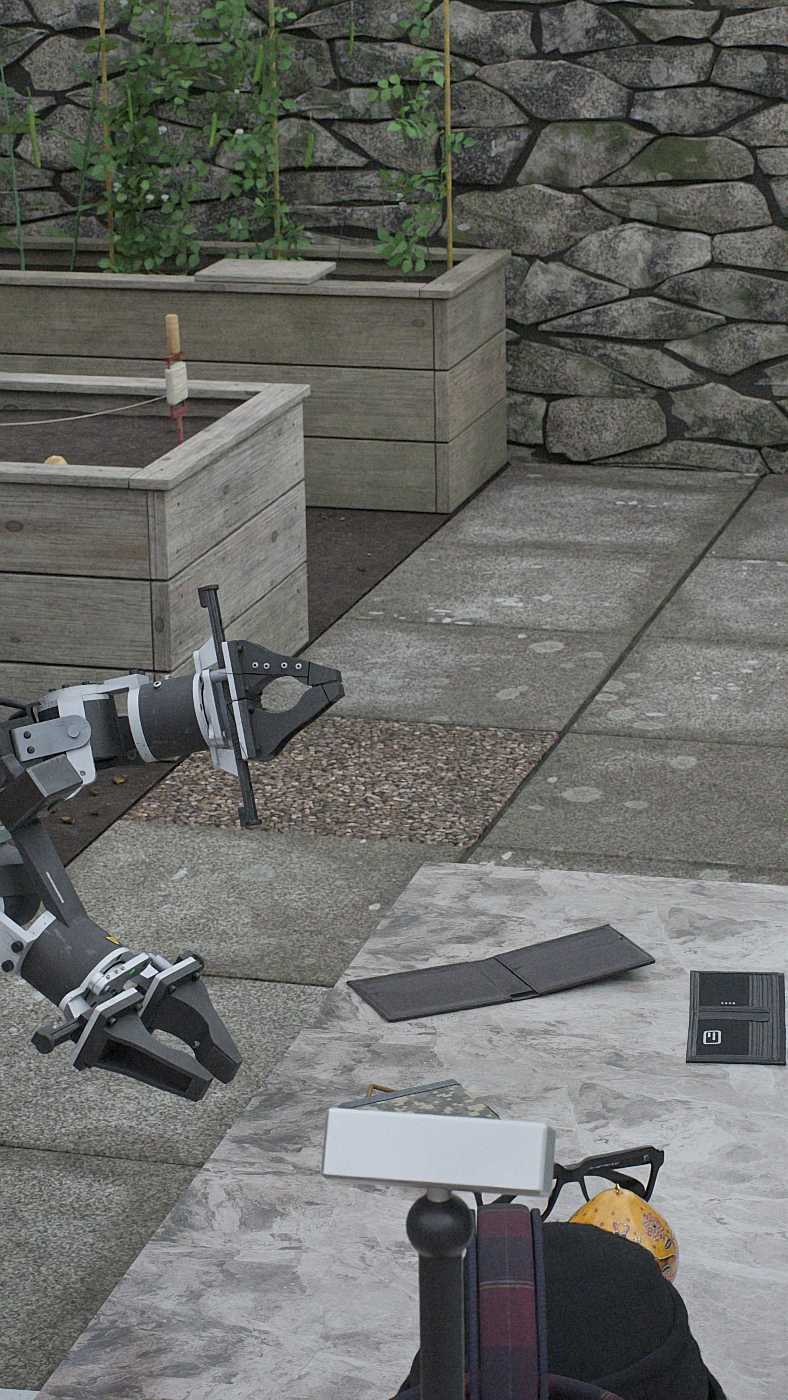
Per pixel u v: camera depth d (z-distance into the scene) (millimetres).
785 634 6367
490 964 2801
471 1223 1368
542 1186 1341
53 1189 4092
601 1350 1962
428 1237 1361
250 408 6044
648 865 5157
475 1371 1690
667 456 7691
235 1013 4619
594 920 2903
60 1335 3732
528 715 5901
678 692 6023
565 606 6582
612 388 7681
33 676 5709
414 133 7345
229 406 6246
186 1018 2148
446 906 2942
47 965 2124
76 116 7854
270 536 6102
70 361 7451
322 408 7320
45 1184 4106
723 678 6101
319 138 7706
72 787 2129
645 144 7511
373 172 7703
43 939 2127
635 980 2769
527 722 5862
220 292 7310
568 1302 1975
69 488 5593
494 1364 1689
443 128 7637
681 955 2821
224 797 5509
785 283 7508
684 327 7592
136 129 7601
